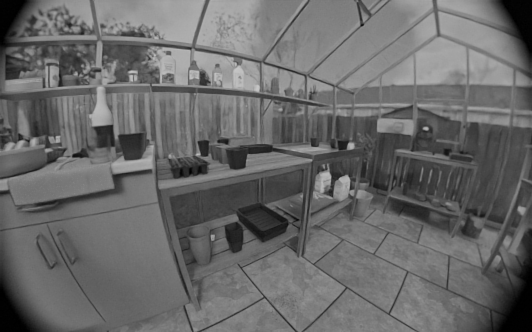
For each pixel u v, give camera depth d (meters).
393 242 1.250
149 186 0.542
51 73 0.460
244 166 0.798
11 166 0.242
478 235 0.992
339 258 1.162
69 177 0.340
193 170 0.661
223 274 1.035
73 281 0.382
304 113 1.832
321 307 0.772
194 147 1.175
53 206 0.341
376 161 2.291
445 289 0.676
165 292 0.628
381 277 0.913
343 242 1.350
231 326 0.673
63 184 0.330
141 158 0.530
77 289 0.390
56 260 0.346
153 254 0.580
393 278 0.881
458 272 0.753
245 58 1.281
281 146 1.642
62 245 0.341
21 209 0.255
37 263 0.301
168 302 0.643
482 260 0.762
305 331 0.641
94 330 0.459
